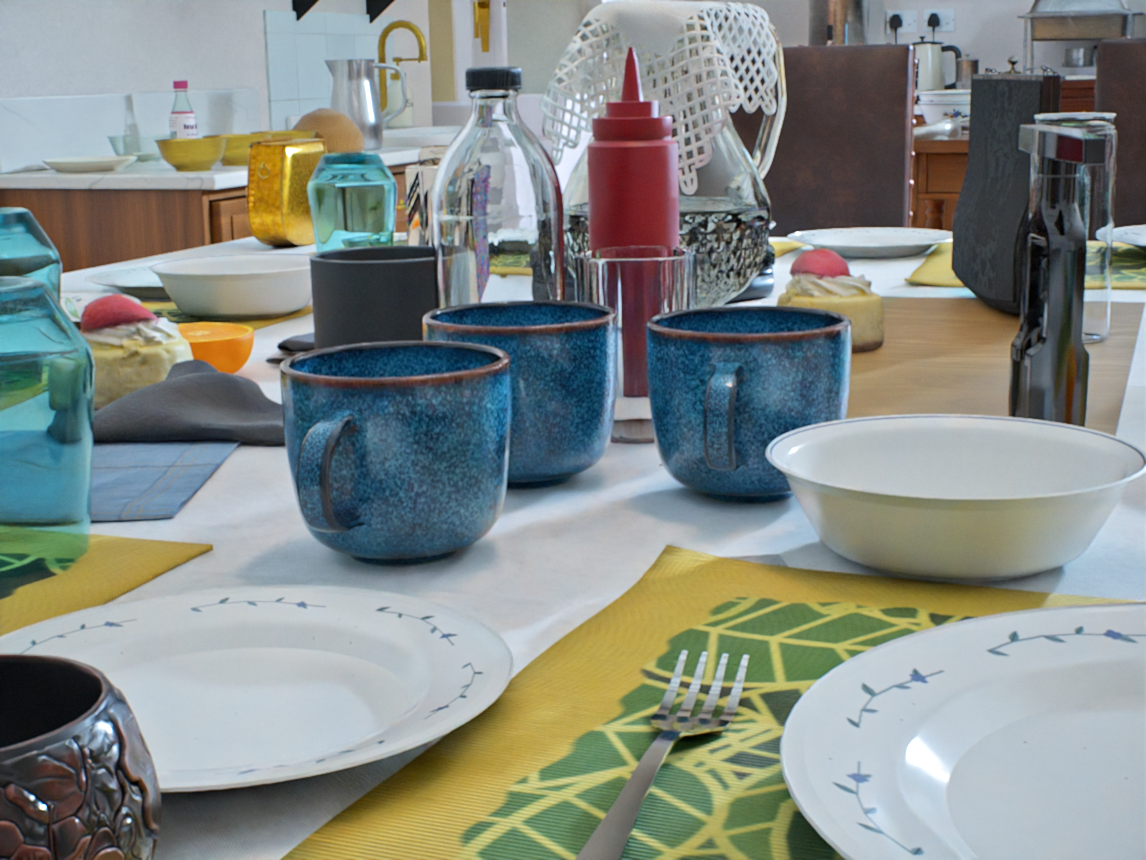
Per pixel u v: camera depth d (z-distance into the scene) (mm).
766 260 1462
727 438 729
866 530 655
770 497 788
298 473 645
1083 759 477
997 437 754
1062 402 784
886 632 602
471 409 677
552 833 450
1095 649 535
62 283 1704
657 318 808
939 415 769
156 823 396
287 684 557
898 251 1745
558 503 800
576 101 1131
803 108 2368
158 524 779
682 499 802
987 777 466
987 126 1402
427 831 453
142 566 704
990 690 510
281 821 467
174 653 585
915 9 6435
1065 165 769
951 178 4345
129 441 942
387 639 578
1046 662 527
